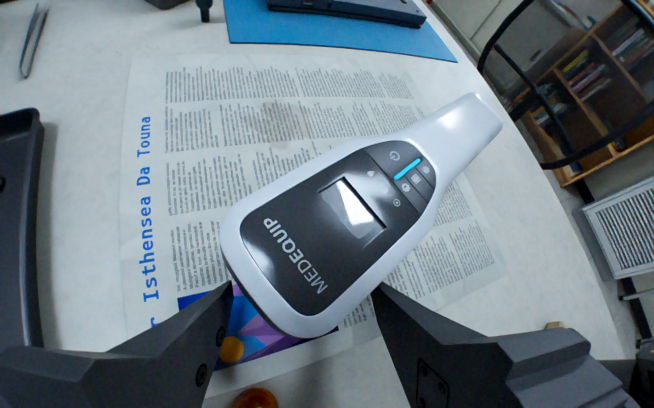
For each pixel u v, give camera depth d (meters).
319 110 0.208
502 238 0.217
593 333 0.211
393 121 0.231
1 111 0.122
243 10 0.234
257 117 0.186
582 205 1.723
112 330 0.107
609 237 1.380
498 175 0.252
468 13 1.975
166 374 0.061
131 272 0.121
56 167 0.126
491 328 0.176
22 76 0.136
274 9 0.246
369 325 0.150
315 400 0.125
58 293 0.104
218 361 0.118
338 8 0.269
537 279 0.212
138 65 0.172
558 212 0.267
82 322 0.103
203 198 0.149
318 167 0.116
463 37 2.109
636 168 1.381
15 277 0.096
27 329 0.080
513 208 0.239
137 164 0.144
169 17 0.203
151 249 0.129
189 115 0.169
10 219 0.104
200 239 0.140
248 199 0.102
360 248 0.106
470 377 0.057
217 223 0.146
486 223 0.216
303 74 0.220
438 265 0.183
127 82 0.164
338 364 0.136
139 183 0.140
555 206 0.269
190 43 0.197
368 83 0.243
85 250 0.116
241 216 0.096
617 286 1.500
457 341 0.070
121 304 0.114
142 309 0.116
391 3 0.301
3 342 0.082
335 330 0.143
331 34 0.259
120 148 0.144
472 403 0.056
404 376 0.089
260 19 0.235
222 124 0.174
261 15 0.238
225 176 0.160
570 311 0.211
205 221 0.145
